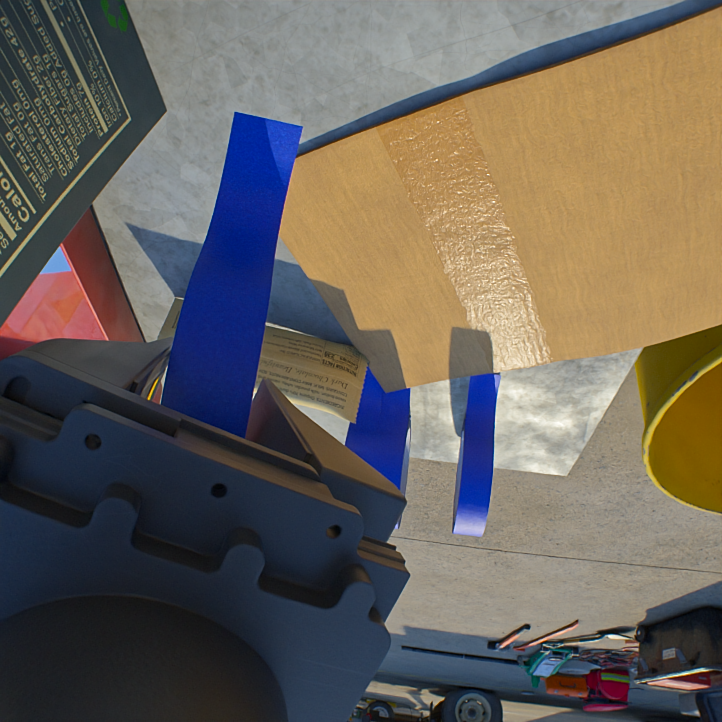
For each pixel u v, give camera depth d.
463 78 0.243
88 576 0.073
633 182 0.260
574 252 0.304
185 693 0.061
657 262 0.296
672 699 5.218
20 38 0.182
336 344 0.414
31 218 0.197
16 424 0.073
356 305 0.377
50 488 0.074
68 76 0.208
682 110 0.226
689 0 0.196
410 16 0.224
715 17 0.195
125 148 0.251
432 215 0.306
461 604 3.168
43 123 0.198
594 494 1.797
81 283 0.338
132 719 0.053
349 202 0.310
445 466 1.814
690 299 0.316
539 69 0.228
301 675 0.085
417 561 2.643
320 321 0.405
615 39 0.213
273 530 0.084
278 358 0.393
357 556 0.089
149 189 0.331
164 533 0.080
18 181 0.189
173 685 0.061
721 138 0.232
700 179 0.251
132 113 0.253
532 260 0.317
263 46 0.247
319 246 0.341
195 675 0.065
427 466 1.836
